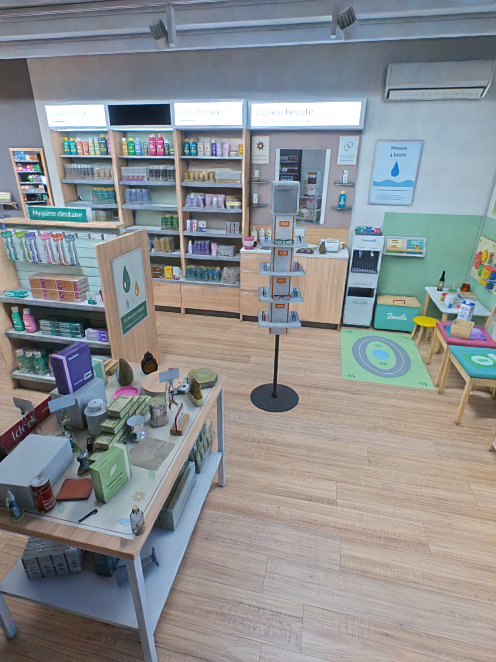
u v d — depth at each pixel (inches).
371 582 67.59
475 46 132.69
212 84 155.67
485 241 149.72
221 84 154.95
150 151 165.66
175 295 181.13
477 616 62.70
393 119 146.89
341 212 164.29
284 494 85.35
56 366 55.69
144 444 56.65
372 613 62.92
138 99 164.37
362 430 106.24
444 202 154.81
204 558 71.32
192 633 59.94
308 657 57.21
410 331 168.04
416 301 166.20
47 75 168.61
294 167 160.58
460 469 93.03
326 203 164.12
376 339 161.65
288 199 91.60
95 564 56.89
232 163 165.63
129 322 114.36
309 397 120.95
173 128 154.62
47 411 62.35
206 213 177.42
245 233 169.62
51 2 98.09
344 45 140.72
